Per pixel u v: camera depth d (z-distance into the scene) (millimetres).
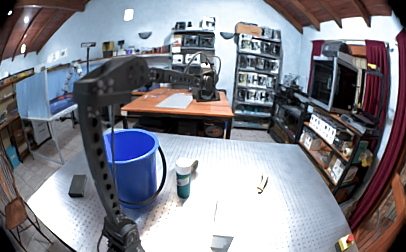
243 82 3185
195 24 2956
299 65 3125
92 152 227
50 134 2321
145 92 2869
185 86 3493
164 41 3122
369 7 483
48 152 1921
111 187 277
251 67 2958
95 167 236
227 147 1138
